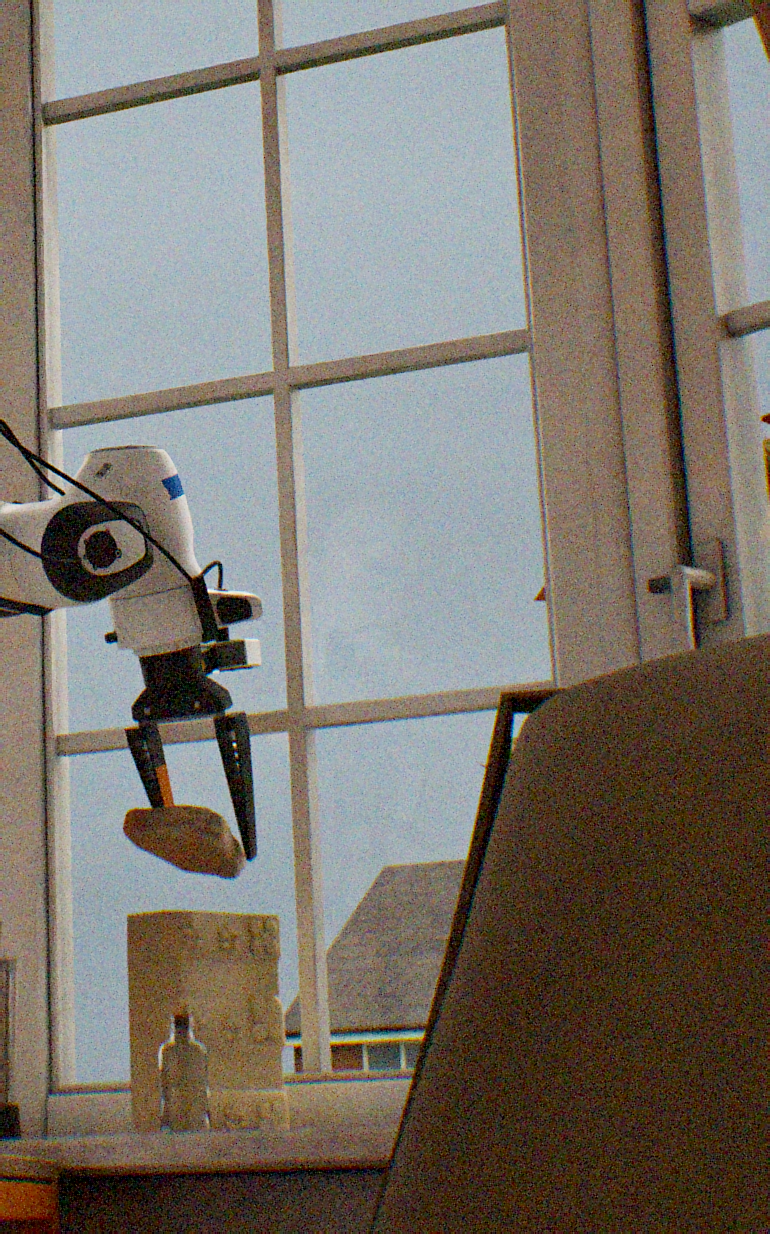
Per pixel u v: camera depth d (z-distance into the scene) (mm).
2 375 3019
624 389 2671
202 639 2650
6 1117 2449
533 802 718
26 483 2971
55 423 3000
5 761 2899
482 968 665
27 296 3030
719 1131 575
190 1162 2321
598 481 2668
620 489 2655
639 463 2642
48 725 2901
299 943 2721
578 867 667
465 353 2793
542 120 2792
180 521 2629
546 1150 595
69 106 3092
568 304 2730
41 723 2900
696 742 682
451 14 2895
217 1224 2339
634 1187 573
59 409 3001
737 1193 561
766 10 2307
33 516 2583
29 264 3041
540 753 744
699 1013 603
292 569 2824
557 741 741
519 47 2824
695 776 668
